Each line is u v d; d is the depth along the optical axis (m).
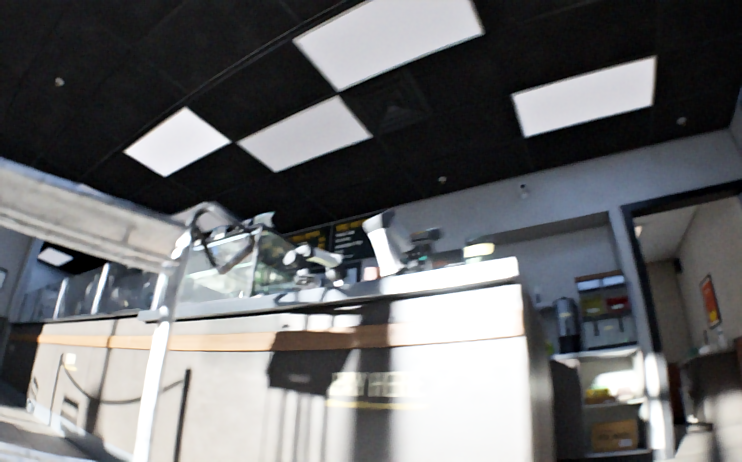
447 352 1.043
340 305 1.312
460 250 3.765
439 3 2.124
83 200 0.803
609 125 2.936
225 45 2.486
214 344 1.559
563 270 3.418
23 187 0.751
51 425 2.289
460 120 3.096
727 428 2.797
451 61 2.550
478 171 3.736
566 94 2.683
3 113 2.976
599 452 2.319
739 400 2.876
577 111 2.830
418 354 1.087
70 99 2.900
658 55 2.187
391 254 1.606
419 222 4.197
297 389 1.259
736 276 3.030
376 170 3.832
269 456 1.200
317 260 1.870
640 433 2.396
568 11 2.047
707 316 3.977
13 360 3.516
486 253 1.161
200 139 3.451
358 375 1.161
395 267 1.586
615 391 2.706
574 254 3.417
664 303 5.285
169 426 1.532
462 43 2.394
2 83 2.610
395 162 3.688
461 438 0.919
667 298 5.285
